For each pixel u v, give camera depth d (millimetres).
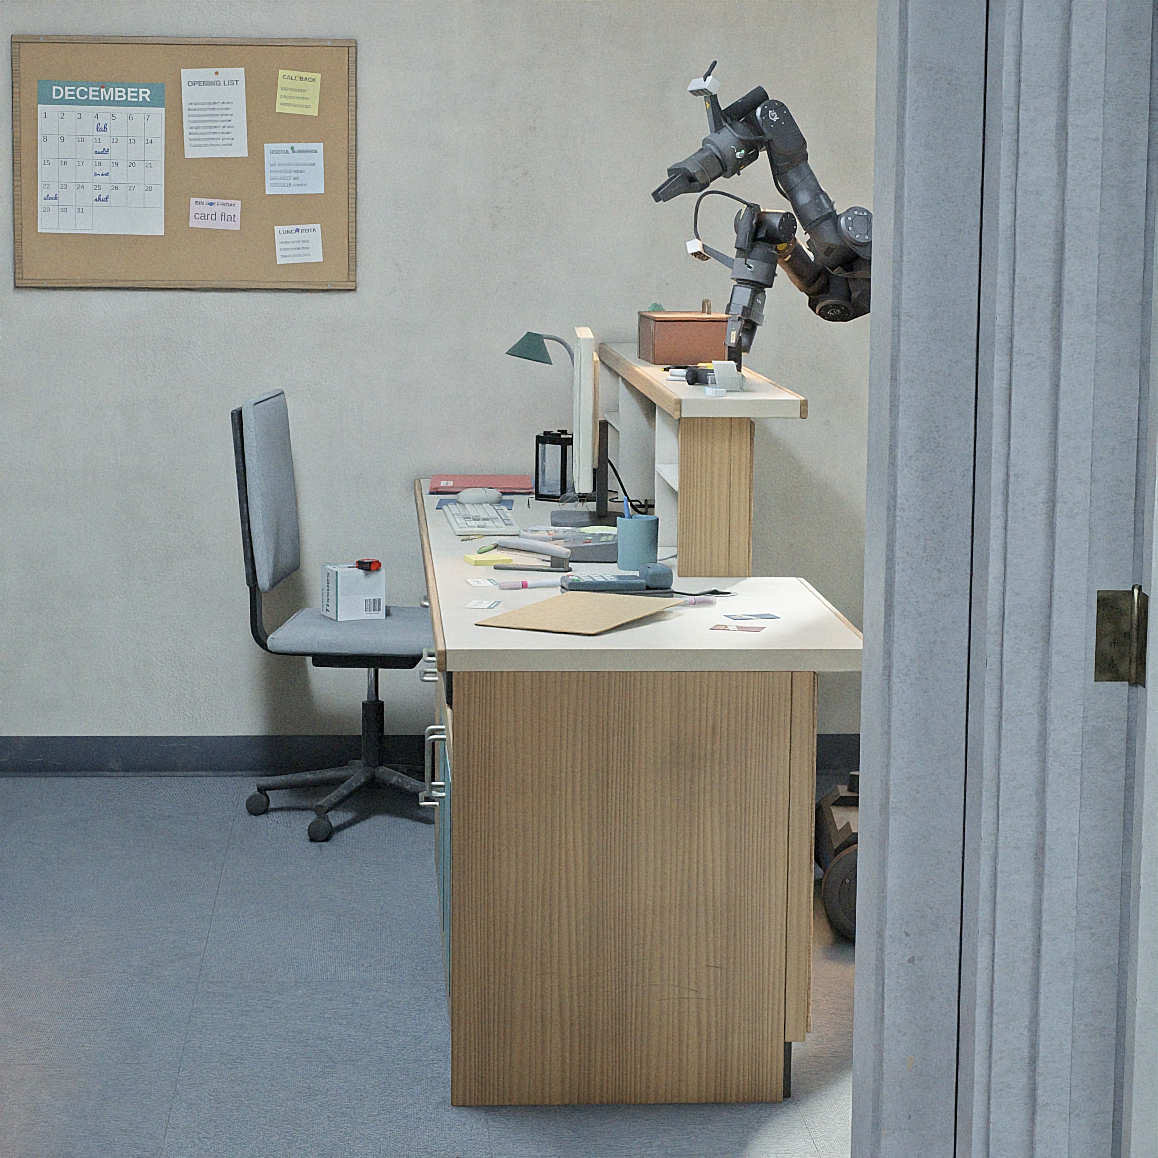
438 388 7222
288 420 6944
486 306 7203
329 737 7317
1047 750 2822
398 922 5895
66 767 7282
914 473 2870
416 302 7190
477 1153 4503
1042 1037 2858
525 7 7113
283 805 6980
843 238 5473
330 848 6538
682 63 7156
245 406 6553
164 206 7103
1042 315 2774
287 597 7266
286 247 7134
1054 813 2828
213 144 7090
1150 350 2776
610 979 4721
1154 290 2761
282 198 7119
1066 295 2762
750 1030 4749
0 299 7121
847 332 7272
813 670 4676
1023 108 2746
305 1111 4697
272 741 7308
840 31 7172
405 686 7316
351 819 6835
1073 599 2801
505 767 4663
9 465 7176
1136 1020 2824
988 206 2811
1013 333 2775
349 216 7131
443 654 4632
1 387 7149
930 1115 2959
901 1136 2960
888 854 2920
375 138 7130
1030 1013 2865
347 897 6095
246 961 5590
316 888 6169
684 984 4731
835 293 6162
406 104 7124
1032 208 2760
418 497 6823
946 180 2834
